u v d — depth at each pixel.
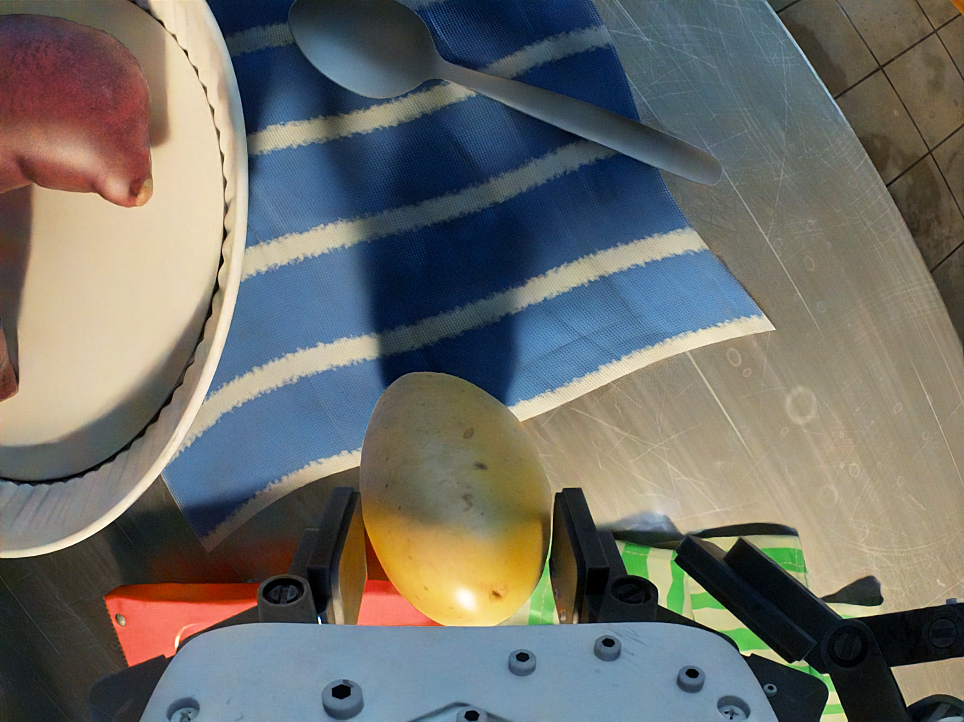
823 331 0.261
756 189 0.253
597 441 0.261
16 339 0.240
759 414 0.263
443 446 0.168
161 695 0.080
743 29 0.244
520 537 0.158
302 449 0.254
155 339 0.242
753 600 0.127
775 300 0.258
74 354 0.242
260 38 0.235
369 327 0.251
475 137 0.244
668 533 0.267
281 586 0.130
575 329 0.254
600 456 0.262
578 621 0.143
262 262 0.246
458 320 0.252
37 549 0.215
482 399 0.201
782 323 0.259
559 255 0.251
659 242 0.251
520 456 0.181
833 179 0.253
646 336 0.255
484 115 0.243
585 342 0.254
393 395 0.195
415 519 0.153
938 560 0.278
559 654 0.094
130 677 0.105
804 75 0.248
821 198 0.254
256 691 0.083
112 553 0.258
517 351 0.254
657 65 0.245
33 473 0.248
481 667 0.091
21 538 0.221
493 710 0.082
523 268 0.251
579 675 0.090
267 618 0.118
